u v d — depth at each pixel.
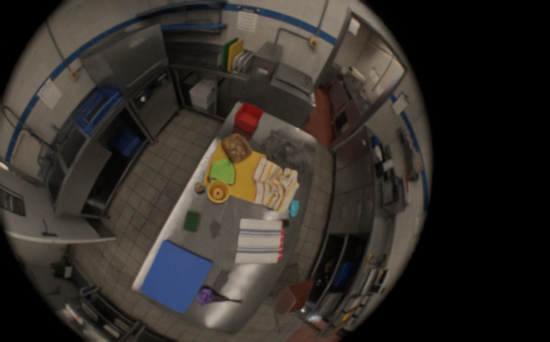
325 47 0.659
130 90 0.982
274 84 0.908
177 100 1.795
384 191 0.540
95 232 1.015
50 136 0.684
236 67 1.176
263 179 0.697
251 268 0.509
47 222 0.432
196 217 0.594
